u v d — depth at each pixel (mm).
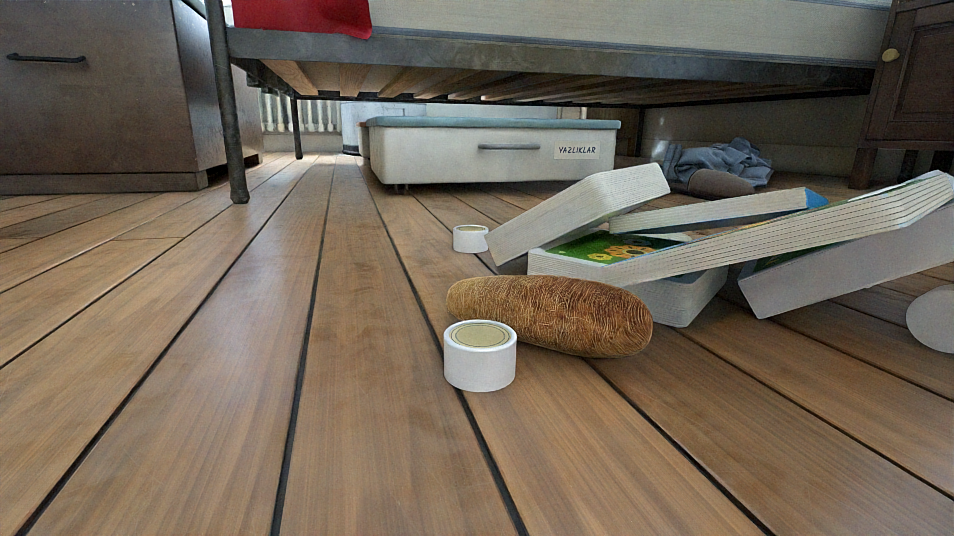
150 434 242
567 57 1085
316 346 341
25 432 242
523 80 1461
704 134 2354
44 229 710
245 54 905
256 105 1960
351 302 428
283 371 306
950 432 251
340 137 3101
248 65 1140
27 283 469
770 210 391
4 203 940
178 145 1091
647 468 221
